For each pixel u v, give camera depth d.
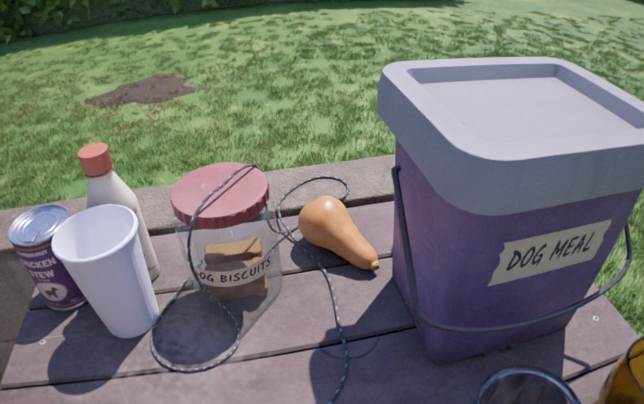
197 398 0.396
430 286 0.393
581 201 0.314
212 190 0.437
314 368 0.427
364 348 0.446
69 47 4.459
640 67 3.736
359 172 0.714
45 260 0.433
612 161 0.272
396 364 0.429
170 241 0.588
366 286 0.519
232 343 0.451
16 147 2.396
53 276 0.448
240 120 2.583
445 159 0.276
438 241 0.355
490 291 0.357
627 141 0.277
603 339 0.437
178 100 2.875
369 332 0.464
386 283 0.523
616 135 0.284
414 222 0.408
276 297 0.506
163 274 0.535
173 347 0.445
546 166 0.260
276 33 4.277
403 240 0.350
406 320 0.476
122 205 0.454
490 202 0.267
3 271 0.576
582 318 0.464
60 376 0.405
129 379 0.409
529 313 0.402
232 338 0.457
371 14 5.059
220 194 0.431
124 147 2.392
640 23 5.690
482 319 0.383
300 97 2.896
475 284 0.344
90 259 0.367
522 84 0.397
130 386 0.402
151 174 2.139
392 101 0.355
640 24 5.615
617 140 0.277
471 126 0.319
